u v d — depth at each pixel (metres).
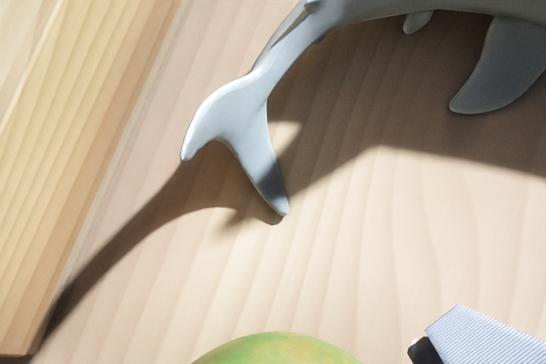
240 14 0.315
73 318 0.297
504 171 0.300
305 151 0.304
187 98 0.310
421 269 0.294
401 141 0.303
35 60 0.212
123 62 0.270
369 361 0.289
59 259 0.279
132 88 0.287
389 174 0.301
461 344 0.060
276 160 0.304
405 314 0.292
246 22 0.315
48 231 0.261
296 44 0.289
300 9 0.289
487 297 0.291
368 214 0.299
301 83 0.309
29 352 0.287
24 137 0.221
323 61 0.310
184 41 0.314
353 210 0.299
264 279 0.296
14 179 0.225
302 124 0.306
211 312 0.295
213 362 0.225
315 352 0.227
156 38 0.292
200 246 0.299
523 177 0.299
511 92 0.300
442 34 0.310
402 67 0.309
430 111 0.305
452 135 0.303
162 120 0.309
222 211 0.301
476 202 0.298
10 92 0.210
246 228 0.300
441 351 0.061
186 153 0.248
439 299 0.292
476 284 0.292
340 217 0.299
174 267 0.298
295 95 0.308
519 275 0.292
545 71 0.306
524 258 0.293
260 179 0.297
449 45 0.309
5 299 0.248
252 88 0.284
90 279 0.299
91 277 0.299
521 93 0.300
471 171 0.300
